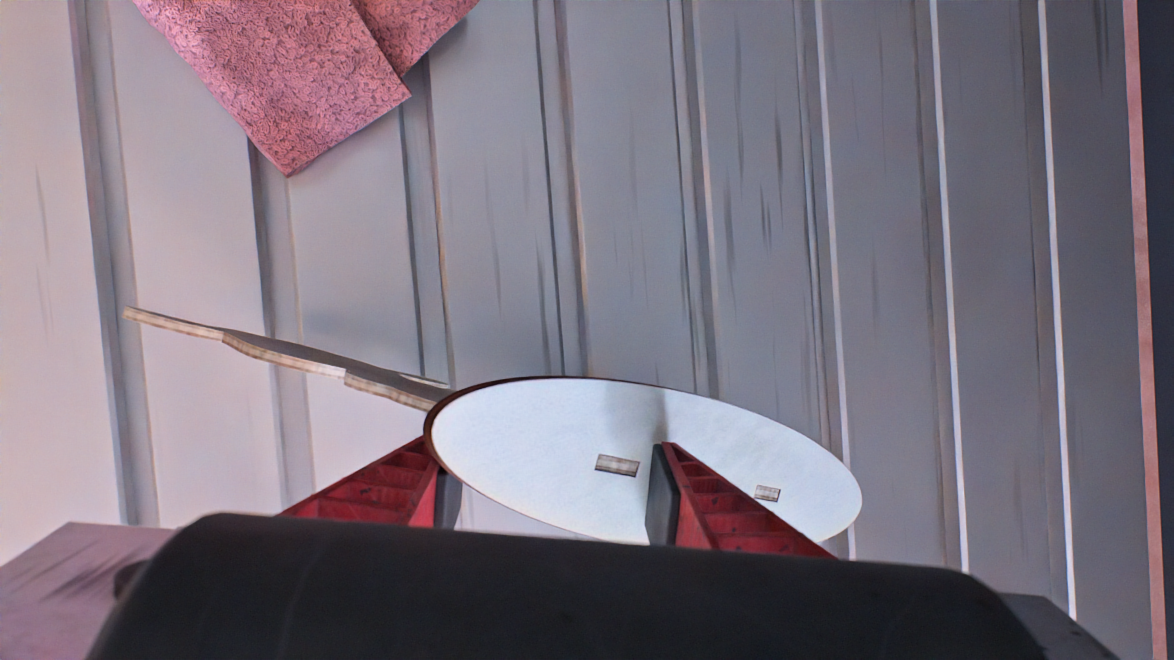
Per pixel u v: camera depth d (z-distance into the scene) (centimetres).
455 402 15.0
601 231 29.1
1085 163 33.2
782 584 5.4
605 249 29.2
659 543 16.4
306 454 28.4
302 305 27.1
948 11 31.7
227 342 22.4
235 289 26.6
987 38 32.1
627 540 18.6
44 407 25.6
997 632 5.1
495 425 15.7
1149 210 33.6
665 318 29.7
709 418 19.7
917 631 5.1
